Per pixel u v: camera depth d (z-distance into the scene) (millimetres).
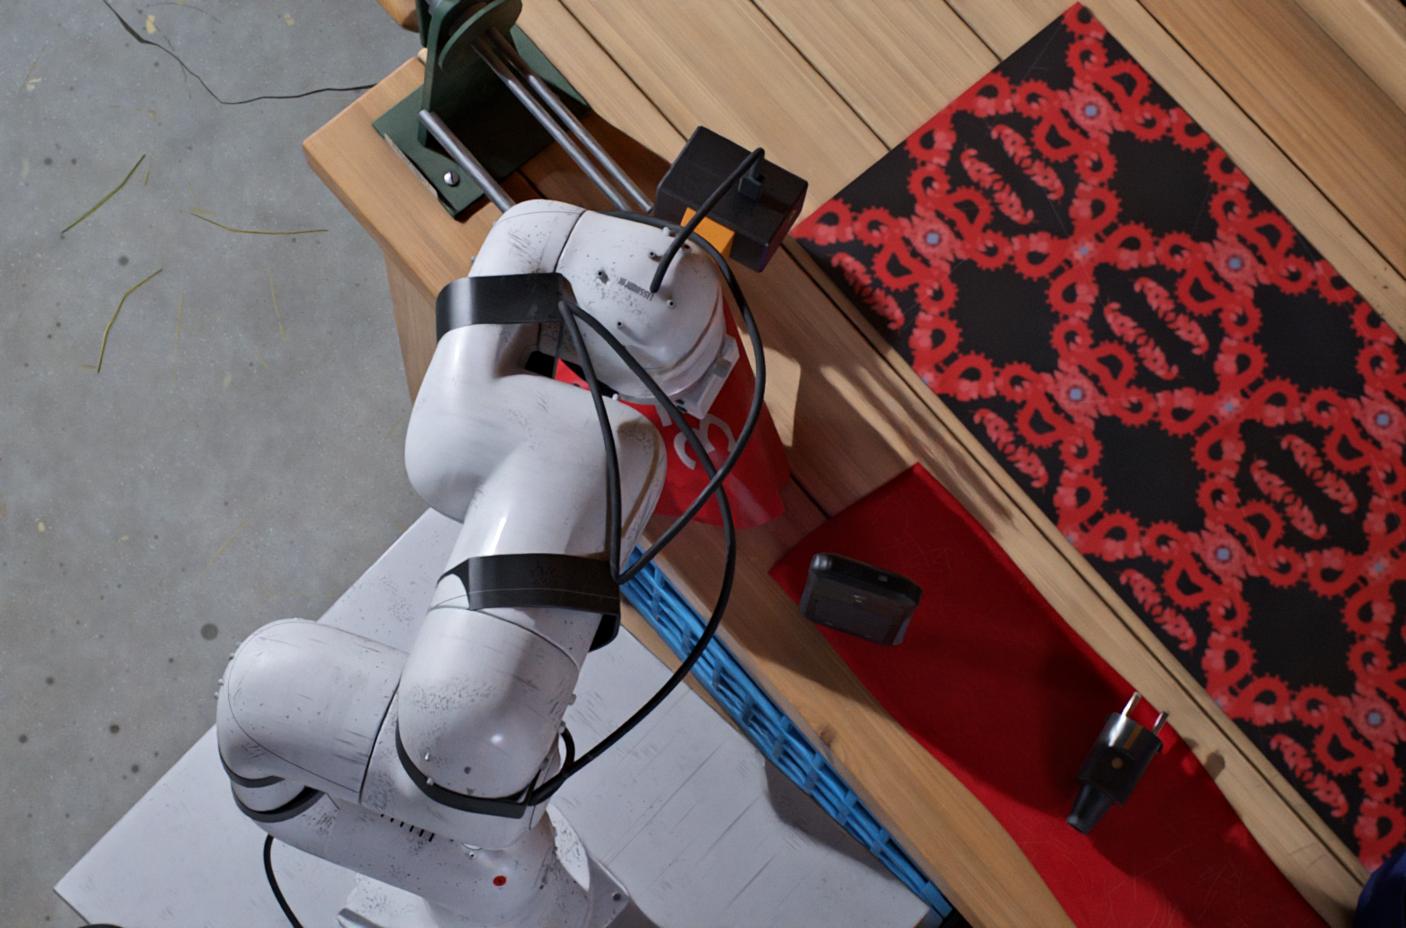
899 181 2064
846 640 1989
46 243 2990
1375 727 1971
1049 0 2097
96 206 2997
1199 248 2050
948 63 2086
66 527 2921
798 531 2008
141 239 2990
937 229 2055
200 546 2915
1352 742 1969
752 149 2073
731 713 2685
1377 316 2037
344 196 2077
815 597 1924
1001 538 2006
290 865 2121
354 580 2905
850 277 2048
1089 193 2060
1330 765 1965
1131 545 2001
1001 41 2090
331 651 1672
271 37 3039
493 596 1590
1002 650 1987
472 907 1863
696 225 1663
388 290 2975
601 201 2065
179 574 2908
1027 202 2059
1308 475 2012
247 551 2913
